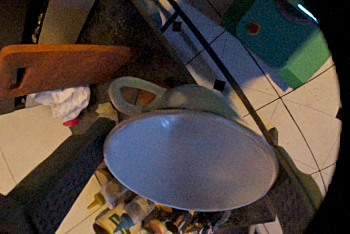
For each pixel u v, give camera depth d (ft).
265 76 2.638
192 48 3.277
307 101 2.337
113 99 0.272
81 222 2.360
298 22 1.600
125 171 0.381
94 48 1.165
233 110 0.256
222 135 0.409
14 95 1.314
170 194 0.412
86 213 2.466
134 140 0.393
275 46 1.851
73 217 2.330
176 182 0.425
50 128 2.747
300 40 1.662
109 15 1.669
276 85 2.570
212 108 0.227
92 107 2.302
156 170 0.431
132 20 1.516
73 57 1.132
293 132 2.572
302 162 2.570
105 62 1.464
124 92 1.835
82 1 1.538
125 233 2.092
